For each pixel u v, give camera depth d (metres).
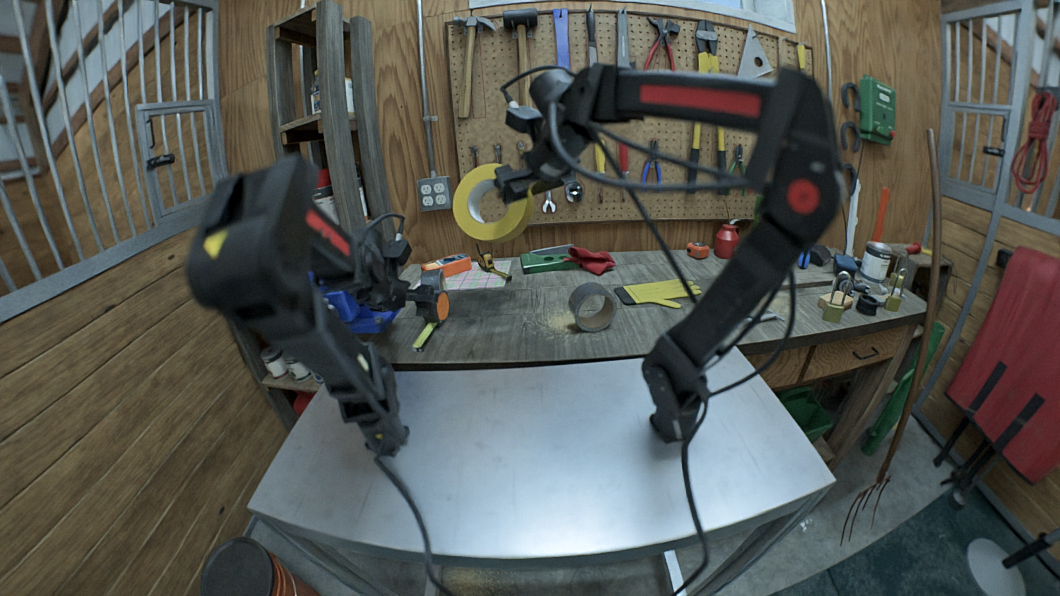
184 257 0.782
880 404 1.250
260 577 0.478
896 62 0.724
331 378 0.314
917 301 0.645
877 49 0.721
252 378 1.125
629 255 1.107
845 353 0.676
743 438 0.386
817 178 0.178
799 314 0.682
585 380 0.537
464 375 0.564
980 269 0.677
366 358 0.358
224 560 0.473
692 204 1.056
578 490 0.352
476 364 0.627
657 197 1.049
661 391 0.374
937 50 0.624
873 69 0.769
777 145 0.190
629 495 0.338
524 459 0.399
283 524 0.284
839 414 1.293
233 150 0.942
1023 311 0.402
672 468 0.364
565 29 0.810
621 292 0.845
